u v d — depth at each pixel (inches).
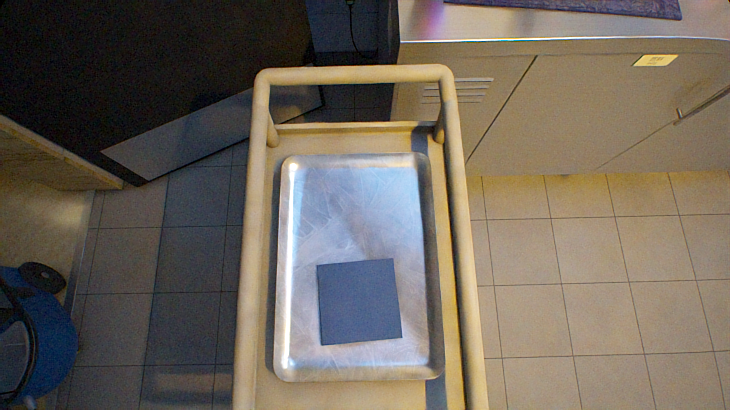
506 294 52.58
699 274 53.17
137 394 49.20
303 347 22.60
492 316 51.75
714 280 52.91
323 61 61.37
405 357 22.41
